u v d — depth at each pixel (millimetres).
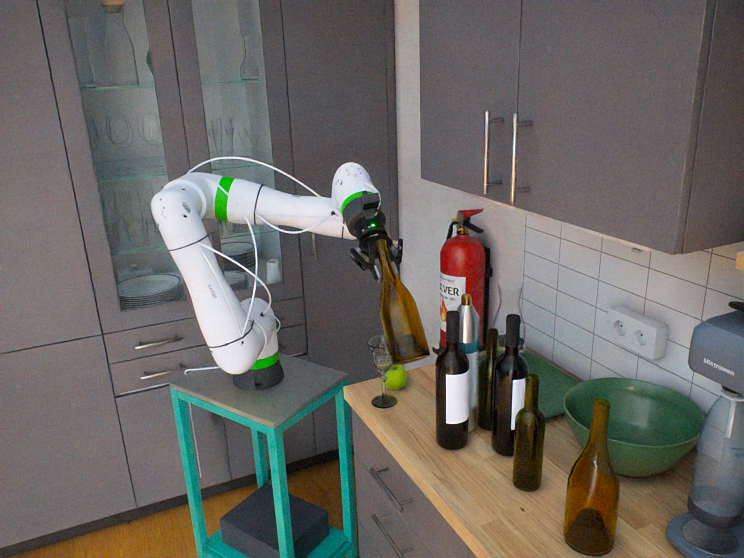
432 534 1391
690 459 1362
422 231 2428
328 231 1705
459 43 1371
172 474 2506
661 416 1405
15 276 2059
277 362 1888
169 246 1560
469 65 1350
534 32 1146
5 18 1847
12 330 2103
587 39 1032
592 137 1059
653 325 1409
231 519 2081
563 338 1751
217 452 2562
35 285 2092
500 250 1971
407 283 2631
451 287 1988
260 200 1685
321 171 2396
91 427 2312
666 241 957
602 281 1574
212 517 2563
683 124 895
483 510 1234
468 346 1408
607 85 1010
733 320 1009
